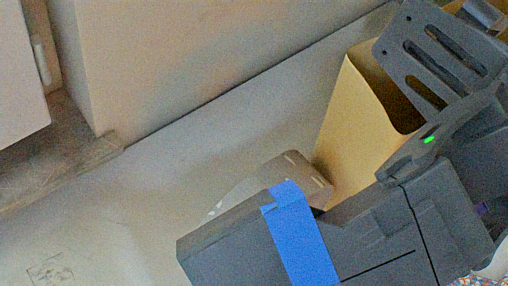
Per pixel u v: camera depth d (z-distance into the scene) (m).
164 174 0.902
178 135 0.926
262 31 0.893
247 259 0.325
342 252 0.326
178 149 0.917
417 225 0.326
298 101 0.951
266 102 0.949
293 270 0.325
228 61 0.903
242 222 0.329
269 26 0.894
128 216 0.876
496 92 0.363
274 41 0.930
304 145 0.923
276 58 0.969
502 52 0.413
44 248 0.856
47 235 0.863
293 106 0.947
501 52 0.413
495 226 0.362
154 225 0.872
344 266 0.326
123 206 0.882
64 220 0.872
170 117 0.929
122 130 0.886
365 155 0.721
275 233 0.325
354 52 0.696
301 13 0.914
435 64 0.454
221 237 0.327
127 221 0.873
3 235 0.862
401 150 0.364
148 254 0.856
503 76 0.380
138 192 0.891
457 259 0.327
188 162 0.910
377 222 0.329
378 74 0.761
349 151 0.752
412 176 0.334
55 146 0.860
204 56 0.862
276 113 0.942
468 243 0.330
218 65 0.896
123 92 0.823
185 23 0.787
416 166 0.338
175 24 0.777
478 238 0.330
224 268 0.324
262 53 0.936
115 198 0.887
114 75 0.787
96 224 0.871
